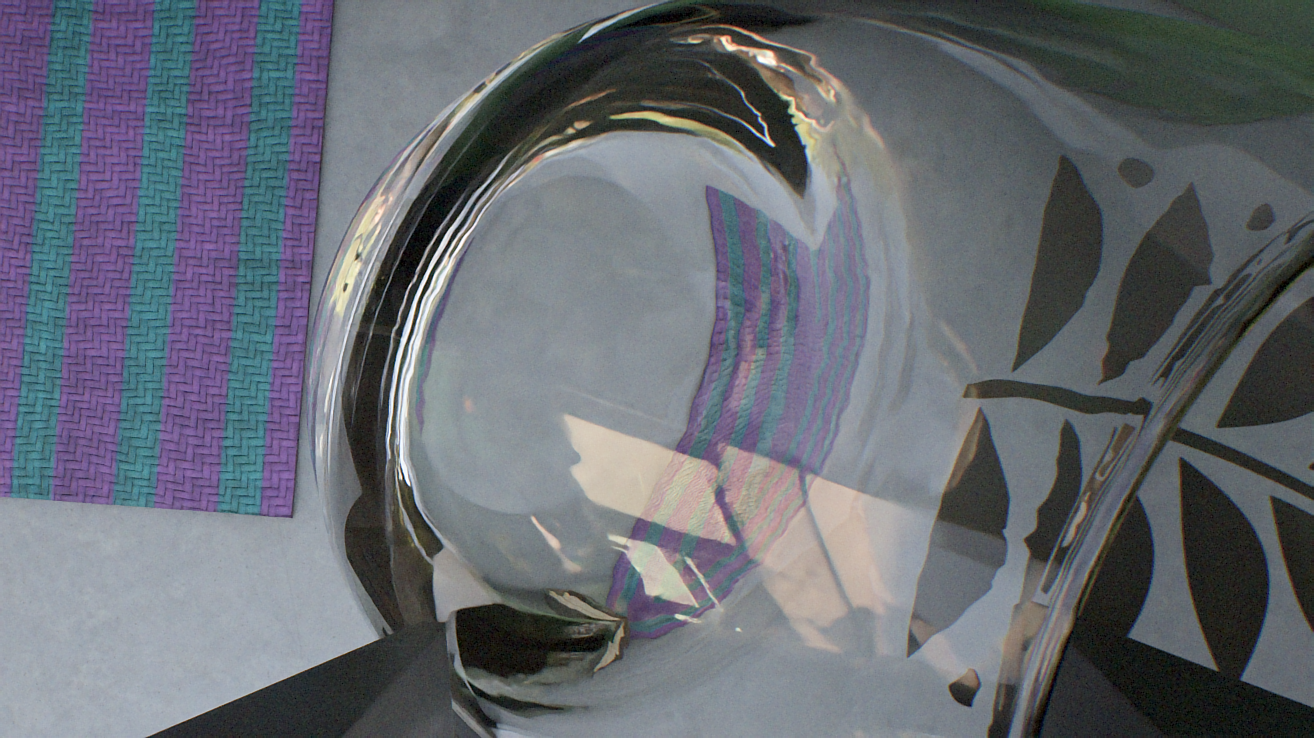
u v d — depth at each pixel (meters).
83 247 0.504
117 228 0.502
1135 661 0.124
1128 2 0.454
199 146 0.498
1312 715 0.112
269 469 0.490
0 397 0.507
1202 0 0.439
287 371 0.491
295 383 0.490
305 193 0.492
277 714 0.124
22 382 0.506
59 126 0.507
